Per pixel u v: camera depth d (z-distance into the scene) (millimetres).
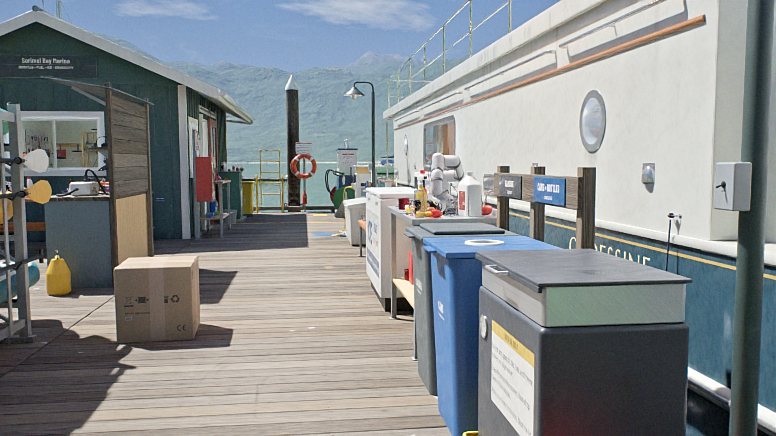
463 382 2933
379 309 5681
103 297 6242
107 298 6195
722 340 2680
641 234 3281
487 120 6044
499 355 2401
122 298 4623
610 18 3609
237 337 4793
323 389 3685
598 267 2247
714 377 2737
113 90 6661
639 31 3301
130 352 4423
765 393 2434
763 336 2440
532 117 4858
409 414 3317
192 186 11420
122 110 7087
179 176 10887
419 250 3644
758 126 1677
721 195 1719
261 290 6552
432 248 3082
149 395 3603
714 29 2702
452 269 2885
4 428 3164
